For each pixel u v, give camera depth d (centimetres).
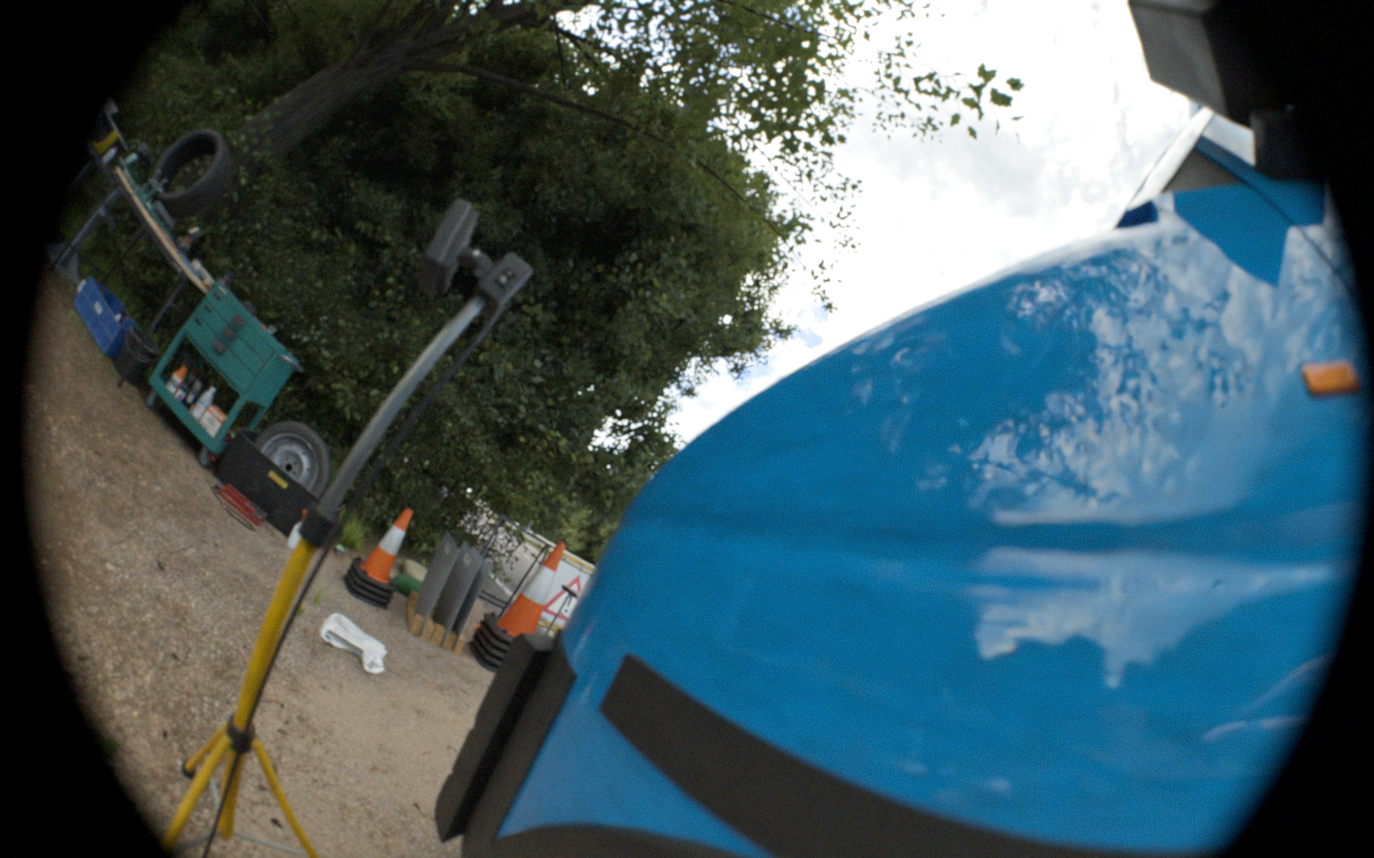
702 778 20.1
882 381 33.2
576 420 531.3
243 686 19.0
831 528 28.3
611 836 18.7
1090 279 20.9
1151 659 7.9
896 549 23.5
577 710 34.4
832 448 32.9
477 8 331.2
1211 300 10.7
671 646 31.4
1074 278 22.3
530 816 26.5
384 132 371.6
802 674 21.8
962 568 19.4
